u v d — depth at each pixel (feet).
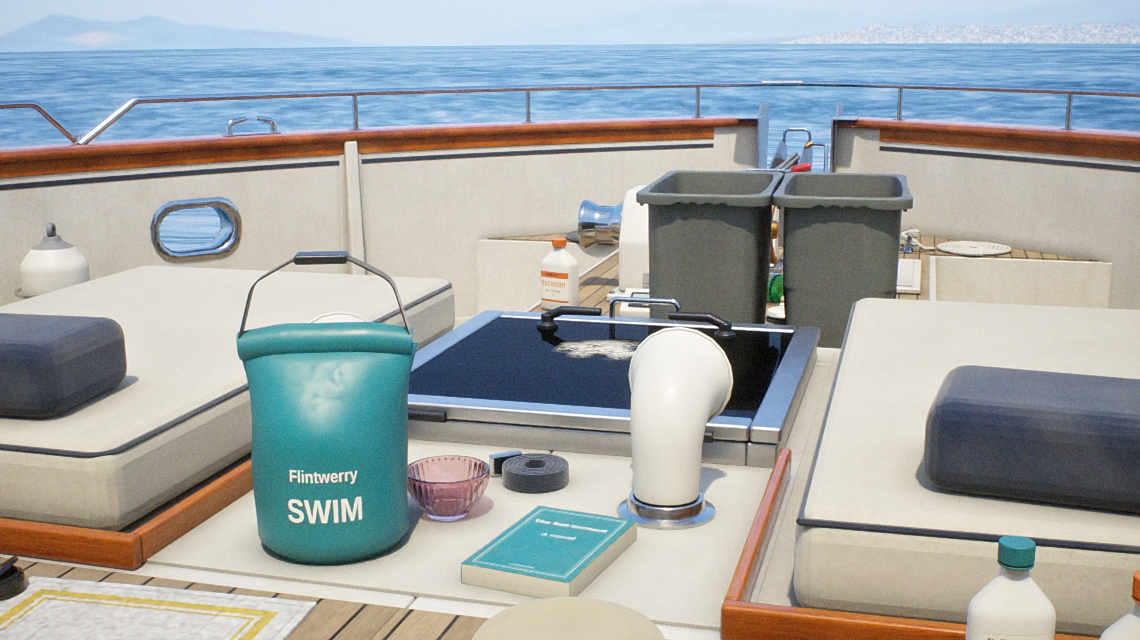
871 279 8.384
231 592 4.496
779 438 5.772
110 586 4.516
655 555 4.803
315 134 14.678
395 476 4.791
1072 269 14.170
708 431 5.826
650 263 8.746
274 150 14.470
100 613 4.299
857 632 3.996
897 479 4.448
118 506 4.958
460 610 4.383
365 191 15.201
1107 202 13.997
